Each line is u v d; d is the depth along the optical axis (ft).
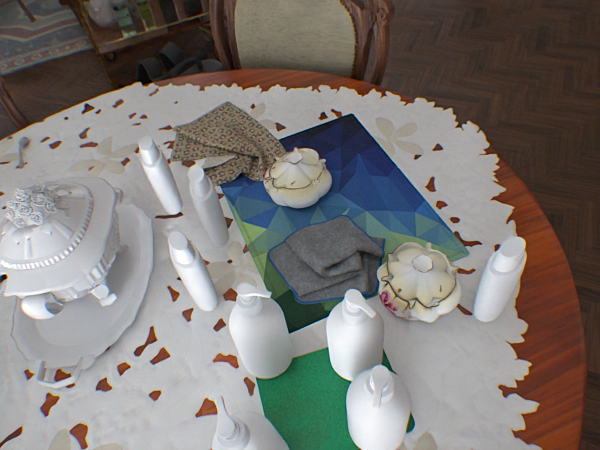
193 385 2.384
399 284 2.407
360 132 3.440
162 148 3.566
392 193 3.040
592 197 6.073
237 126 3.619
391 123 3.479
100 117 3.894
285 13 4.059
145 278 2.763
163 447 2.211
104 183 2.683
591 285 5.305
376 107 3.612
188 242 2.264
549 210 6.013
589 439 4.344
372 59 8.509
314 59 4.121
